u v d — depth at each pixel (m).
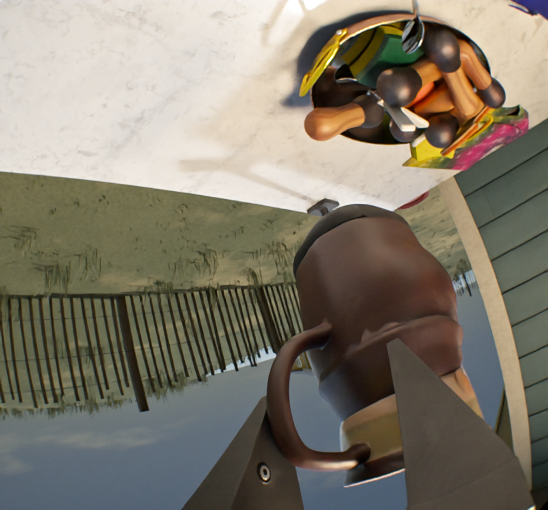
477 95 0.420
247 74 0.361
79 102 0.306
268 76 0.373
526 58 0.387
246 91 0.388
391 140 0.531
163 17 0.249
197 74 0.338
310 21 0.302
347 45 0.346
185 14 0.255
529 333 0.873
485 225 1.017
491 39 0.347
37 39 0.204
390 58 0.342
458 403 0.068
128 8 0.224
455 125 0.419
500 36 0.338
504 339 0.934
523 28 0.313
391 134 0.531
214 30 0.285
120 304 3.158
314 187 0.703
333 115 0.377
